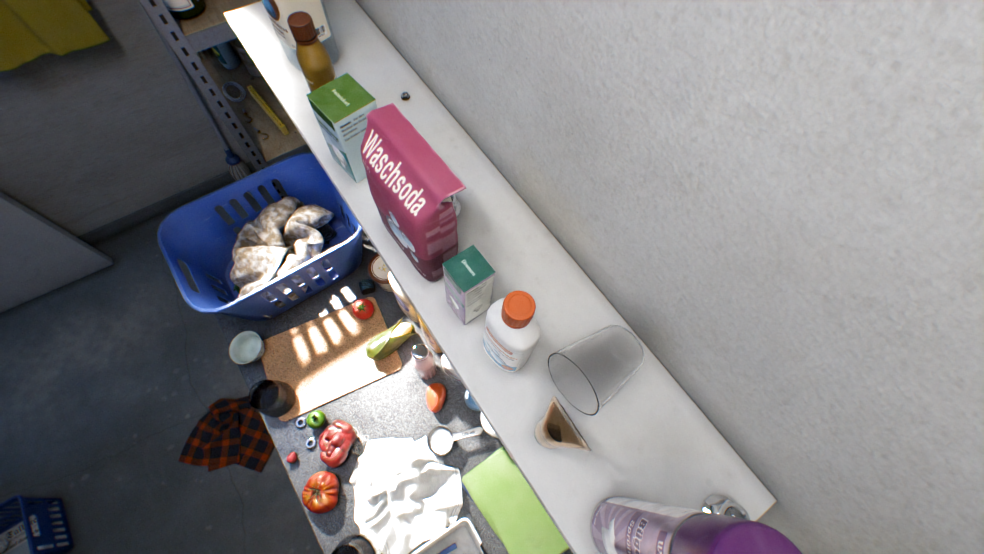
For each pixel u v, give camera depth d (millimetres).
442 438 1065
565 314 540
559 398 497
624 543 349
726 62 268
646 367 516
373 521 971
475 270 441
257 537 1732
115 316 2089
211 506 1771
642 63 321
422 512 995
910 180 219
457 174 624
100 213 2141
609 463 470
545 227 592
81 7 1360
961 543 301
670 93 314
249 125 1395
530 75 447
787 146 262
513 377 505
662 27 292
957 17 177
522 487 988
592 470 466
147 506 1763
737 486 465
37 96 1631
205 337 2063
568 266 568
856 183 241
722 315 387
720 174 313
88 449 1843
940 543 315
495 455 1017
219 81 1471
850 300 279
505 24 439
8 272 1922
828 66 224
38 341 2026
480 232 585
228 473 1824
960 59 183
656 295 458
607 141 398
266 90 1461
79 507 1753
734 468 472
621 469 468
